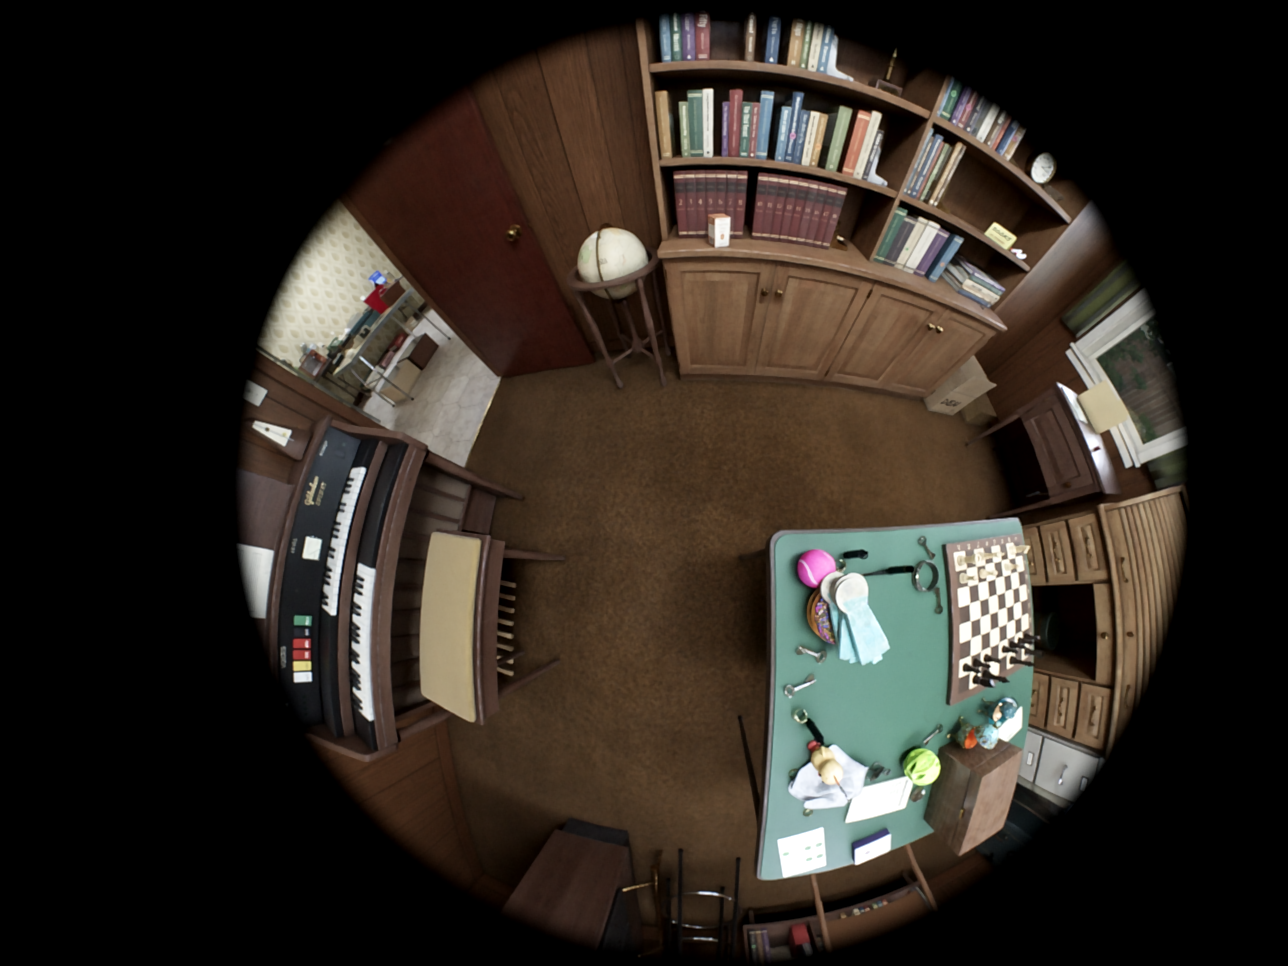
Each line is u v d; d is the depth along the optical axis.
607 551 1.106
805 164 0.416
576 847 0.448
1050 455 0.689
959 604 0.365
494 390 1.456
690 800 0.703
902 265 0.689
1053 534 0.638
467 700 0.407
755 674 0.932
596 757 0.769
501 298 0.887
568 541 1.118
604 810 0.653
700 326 1.022
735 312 0.944
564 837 0.482
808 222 0.612
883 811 0.227
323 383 1.039
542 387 1.441
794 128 0.314
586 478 1.224
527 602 1.012
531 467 1.247
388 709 0.275
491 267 0.711
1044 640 0.624
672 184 0.606
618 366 1.477
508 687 0.585
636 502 1.184
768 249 0.671
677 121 0.370
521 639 0.948
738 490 1.205
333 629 0.235
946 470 1.252
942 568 0.405
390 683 0.317
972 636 0.339
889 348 1.024
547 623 0.984
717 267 0.741
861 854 0.180
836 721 0.320
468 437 1.329
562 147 0.389
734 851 0.571
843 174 0.417
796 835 0.228
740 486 1.211
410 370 1.499
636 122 0.360
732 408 1.359
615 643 0.971
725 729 0.845
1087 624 0.502
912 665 0.345
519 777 0.670
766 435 1.304
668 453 1.268
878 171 0.440
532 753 0.739
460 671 0.434
